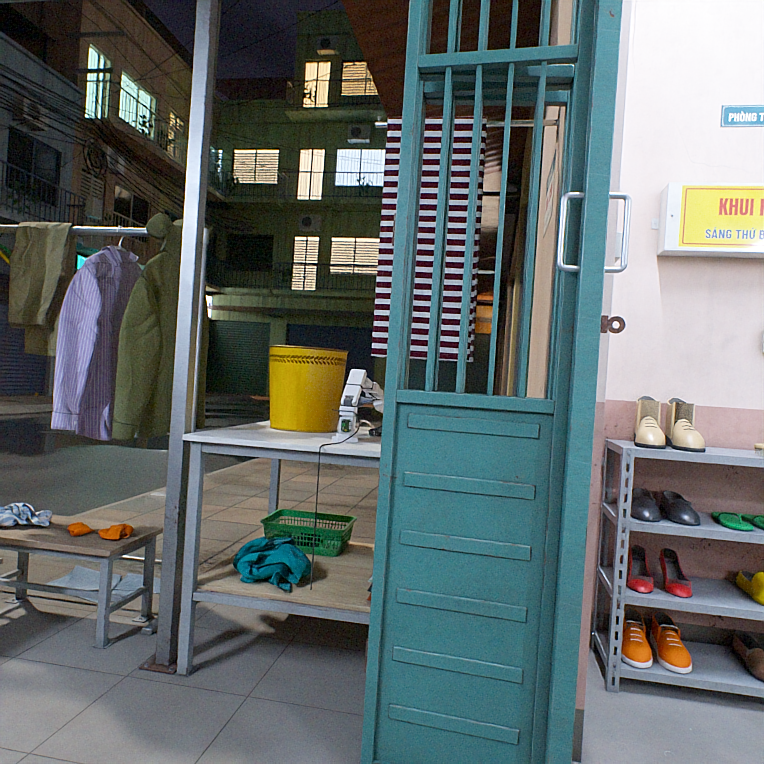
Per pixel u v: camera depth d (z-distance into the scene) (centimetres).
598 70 129.1
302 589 194.6
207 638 217.6
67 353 221.0
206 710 172.0
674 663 197.3
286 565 200.1
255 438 189.9
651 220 227.5
